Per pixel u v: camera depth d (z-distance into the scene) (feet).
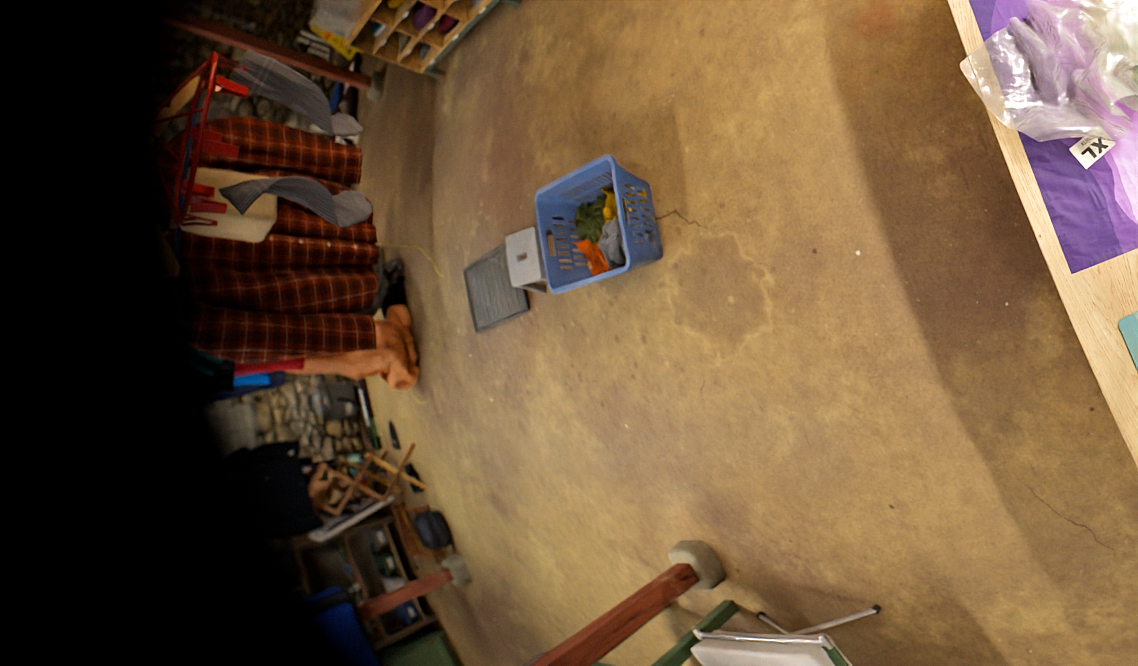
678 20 6.331
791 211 5.757
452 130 5.878
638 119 5.993
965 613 4.509
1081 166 3.217
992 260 5.668
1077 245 3.111
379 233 5.169
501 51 6.267
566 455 4.621
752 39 6.252
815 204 5.783
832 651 3.200
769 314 5.457
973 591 4.616
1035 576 4.701
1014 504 4.972
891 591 4.559
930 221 5.760
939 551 4.768
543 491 4.339
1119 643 4.390
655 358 5.215
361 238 1.932
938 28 6.270
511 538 3.864
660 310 5.387
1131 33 3.407
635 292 5.422
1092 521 4.919
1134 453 2.804
